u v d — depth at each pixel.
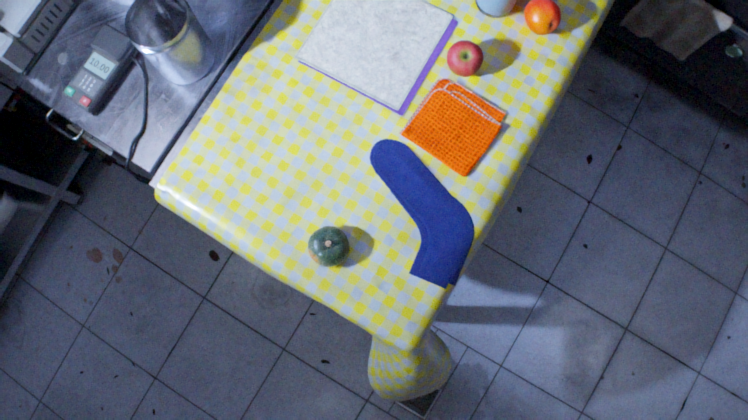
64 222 1.954
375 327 1.001
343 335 1.888
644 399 1.847
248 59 1.087
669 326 1.889
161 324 1.893
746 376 1.855
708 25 1.445
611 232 1.946
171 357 1.874
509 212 1.959
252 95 1.074
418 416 1.842
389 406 1.848
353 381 1.863
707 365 1.864
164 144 1.060
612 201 1.965
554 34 1.094
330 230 0.984
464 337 1.887
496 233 1.946
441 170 1.048
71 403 1.844
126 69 1.079
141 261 1.930
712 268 1.923
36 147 1.795
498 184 1.039
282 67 1.084
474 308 1.903
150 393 1.853
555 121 2.015
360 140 1.058
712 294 1.907
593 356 1.874
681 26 1.503
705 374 1.859
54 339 1.882
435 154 1.040
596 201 1.965
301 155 1.054
